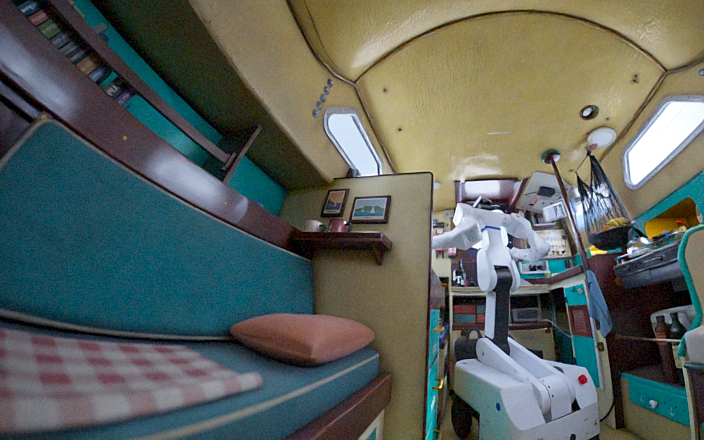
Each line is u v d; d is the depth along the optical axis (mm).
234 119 577
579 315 1090
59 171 105
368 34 749
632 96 924
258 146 695
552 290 1710
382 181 888
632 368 734
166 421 82
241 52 436
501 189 2235
